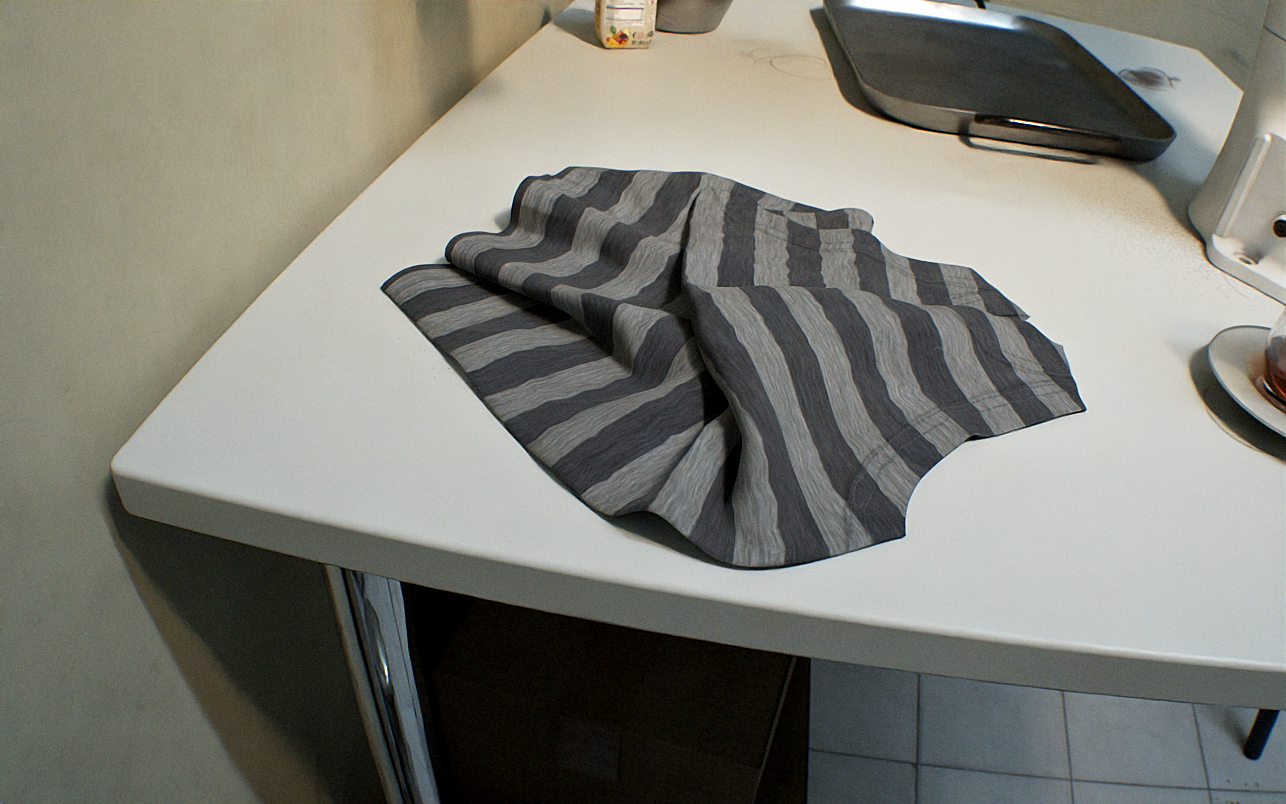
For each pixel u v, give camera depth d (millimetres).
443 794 561
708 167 580
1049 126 606
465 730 700
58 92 293
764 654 690
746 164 587
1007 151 643
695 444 342
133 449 349
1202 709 1133
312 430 365
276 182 464
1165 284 501
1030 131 646
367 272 463
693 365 383
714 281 446
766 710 650
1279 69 480
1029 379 410
